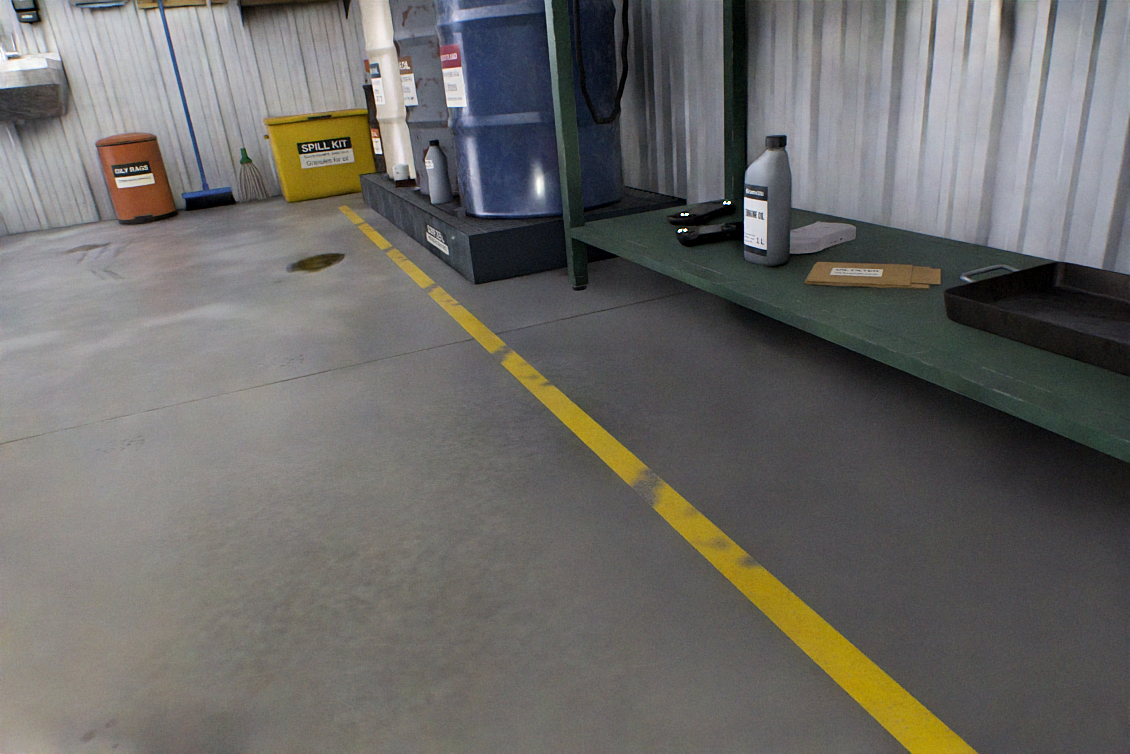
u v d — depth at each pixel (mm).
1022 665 731
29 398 1671
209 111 4350
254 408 1505
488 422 1352
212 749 721
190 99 4291
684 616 841
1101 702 681
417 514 1086
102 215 4301
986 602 817
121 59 4088
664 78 2517
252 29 4301
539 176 2301
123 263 3040
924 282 1294
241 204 4385
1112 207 1272
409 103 2915
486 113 2260
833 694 720
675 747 681
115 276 2817
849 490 1047
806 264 1483
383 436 1335
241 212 4079
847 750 661
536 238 2268
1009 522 946
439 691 768
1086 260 1336
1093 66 1262
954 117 1532
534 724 719
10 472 1326
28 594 980
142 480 1256
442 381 1553
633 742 690
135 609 933
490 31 2154
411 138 3006
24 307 2488
